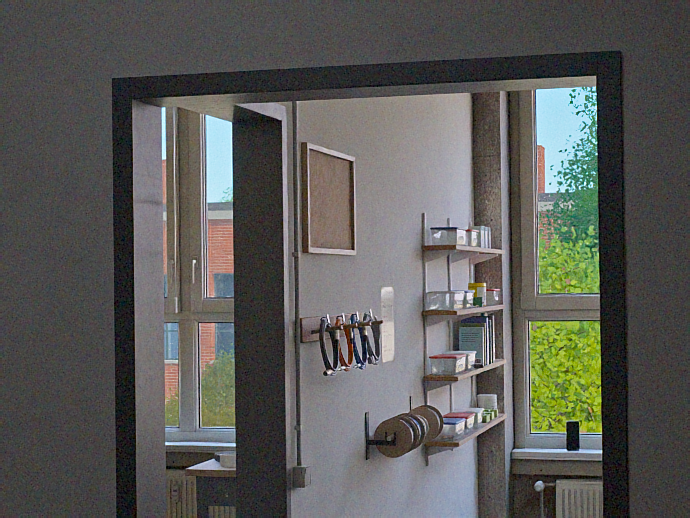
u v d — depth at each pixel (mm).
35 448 3145
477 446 7673
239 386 4445
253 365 4433
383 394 5659
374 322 5153
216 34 3043
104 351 3104
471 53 2896
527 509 7874
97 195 3112
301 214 4627
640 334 2800
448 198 7012
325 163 4873
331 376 4938
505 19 2878
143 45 3087
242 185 4450
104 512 3100
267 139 4429
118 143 3092
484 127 7682
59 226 3136
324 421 4845
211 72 3045
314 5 2986
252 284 4437
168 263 8488
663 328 2789
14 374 3161
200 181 8440
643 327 2799
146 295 3142
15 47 3169
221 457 6171
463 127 7434
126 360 3081
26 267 3156
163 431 3222
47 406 3139
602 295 2813
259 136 4436
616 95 2810
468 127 7574
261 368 4426
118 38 3103
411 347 6160
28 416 3151
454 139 7188
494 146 7667
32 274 3152
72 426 3122
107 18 3111
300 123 4633
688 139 2780
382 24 2946
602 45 2826
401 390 5963
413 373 6190
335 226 4982
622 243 2804
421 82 2915
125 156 3087
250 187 4442
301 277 4616
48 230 3143
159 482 3195
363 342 5042
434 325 6637
